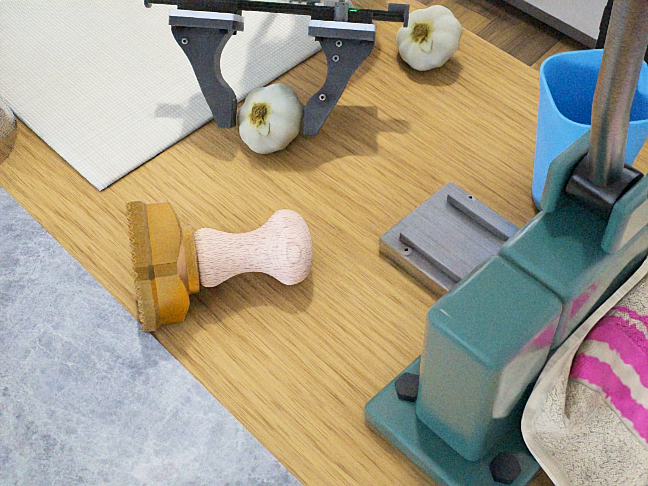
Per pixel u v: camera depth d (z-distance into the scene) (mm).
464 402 422
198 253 521
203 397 509
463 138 632
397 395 489
